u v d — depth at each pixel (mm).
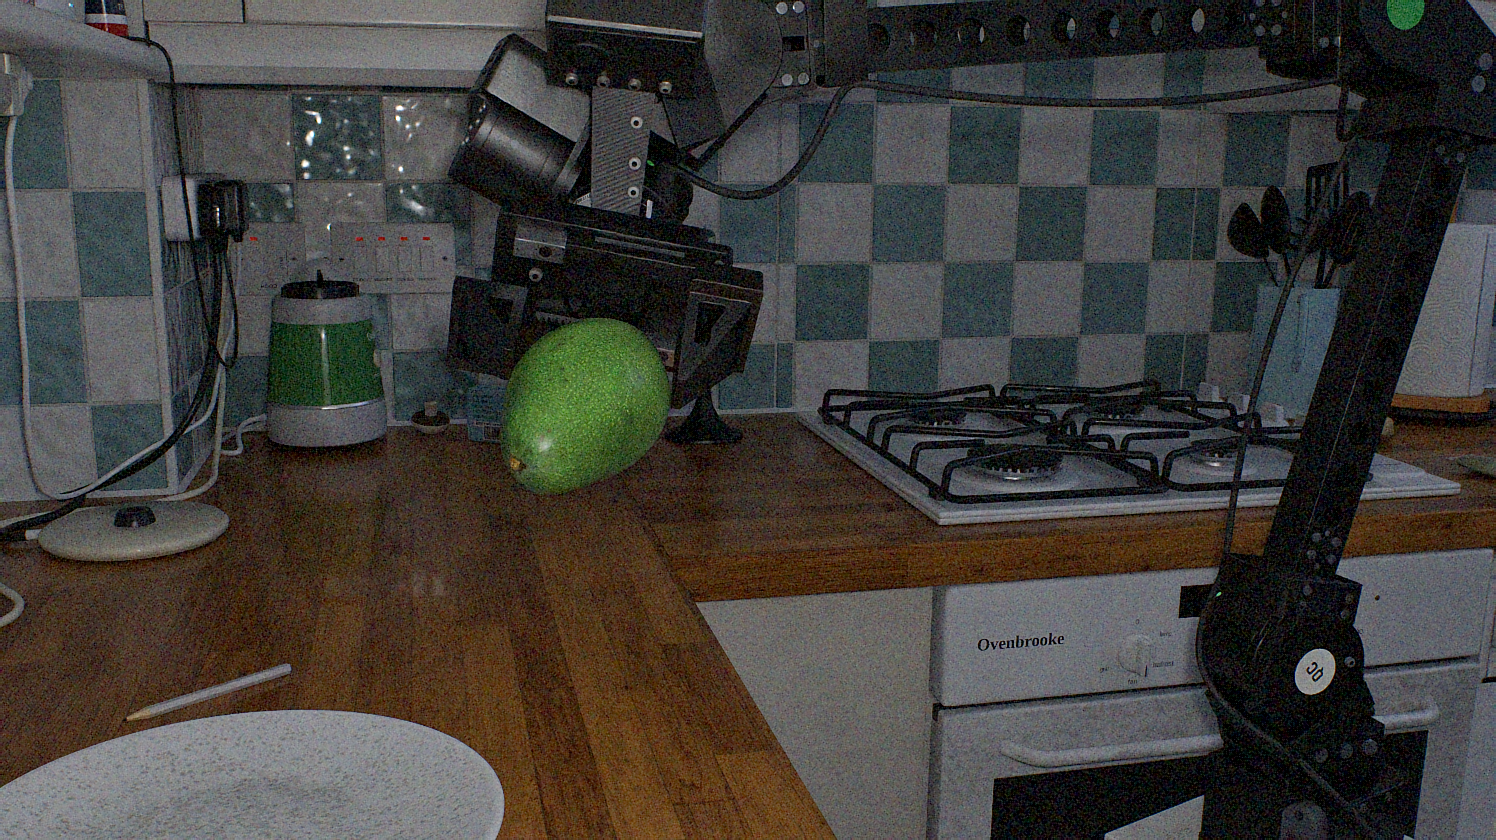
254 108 1548
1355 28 742
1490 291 1731
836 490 1371
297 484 1366
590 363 533
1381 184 828
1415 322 820
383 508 1281
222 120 1542
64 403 1288
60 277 1262
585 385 527
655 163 673
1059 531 1232
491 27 1297
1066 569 1227
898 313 1788
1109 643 1256
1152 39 730
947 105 1747
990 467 1369
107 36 994
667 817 698
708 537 1200
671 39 553
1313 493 830
